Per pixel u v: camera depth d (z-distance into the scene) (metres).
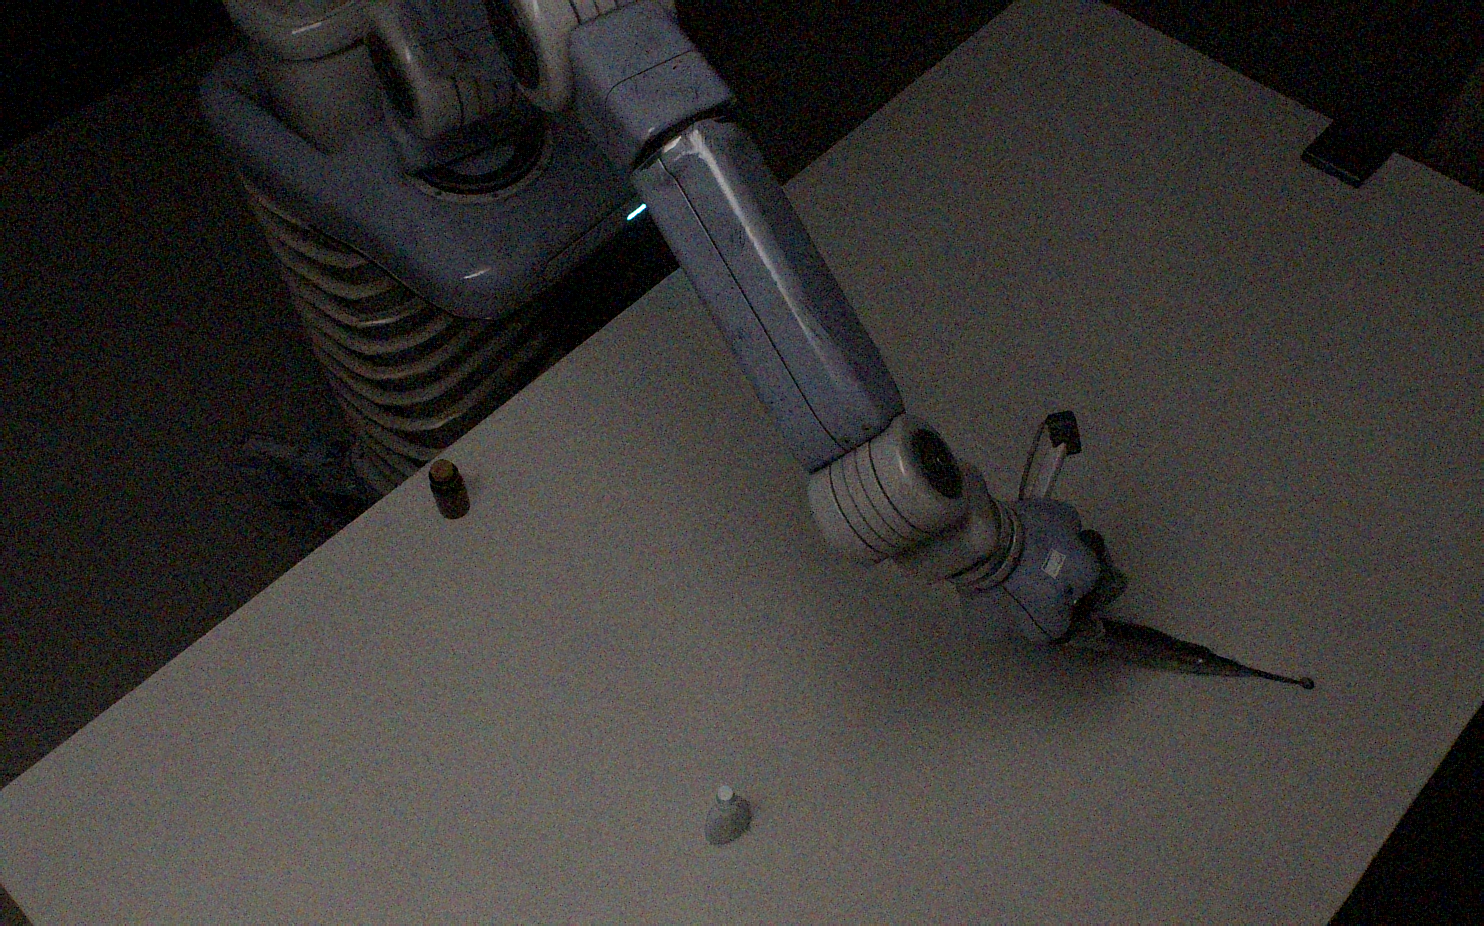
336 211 1.186
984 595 0.847
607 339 1.184
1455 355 1.171
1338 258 1.233
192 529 1.956
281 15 1.136
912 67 2.509
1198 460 1.112
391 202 1.168
